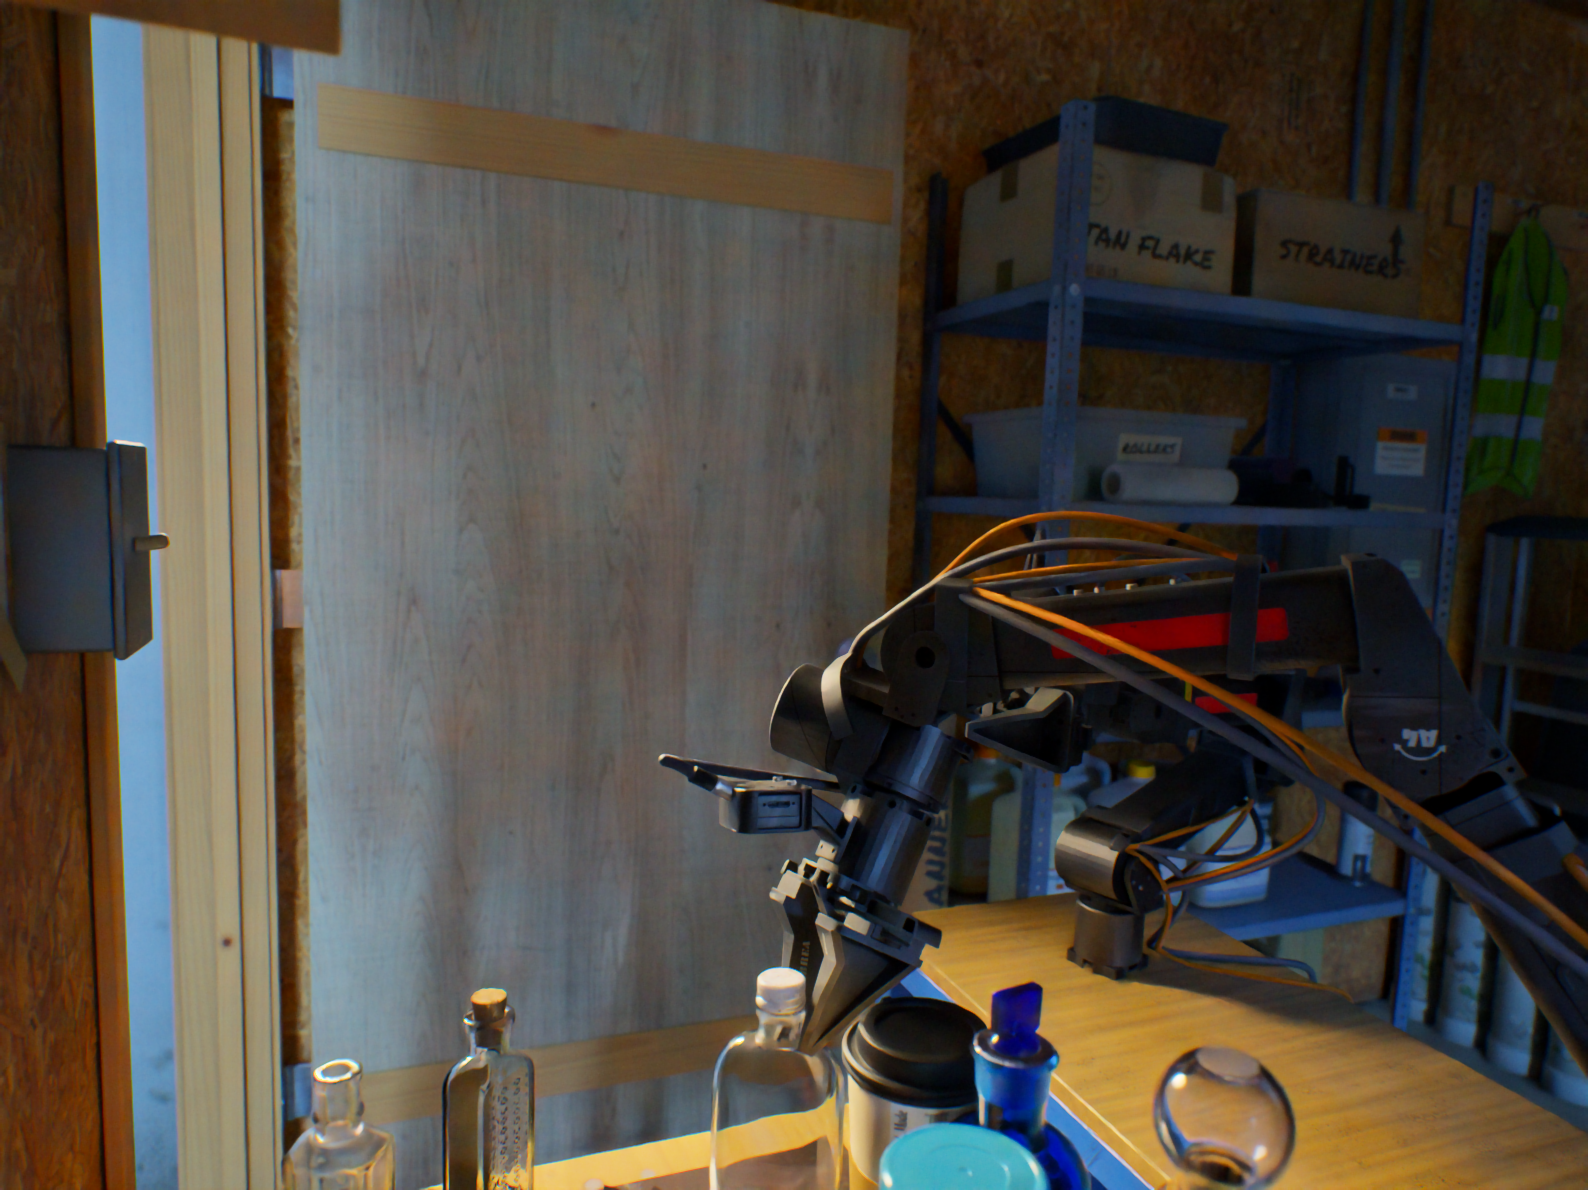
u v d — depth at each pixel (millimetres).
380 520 1587
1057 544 601
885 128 1797
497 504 1644
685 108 1675
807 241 1771
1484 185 1870
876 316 1830
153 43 1433
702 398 1739
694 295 1715
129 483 545
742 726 1830
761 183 1730
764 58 1710
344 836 1621
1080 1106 752
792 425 1799
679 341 1715
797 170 1748
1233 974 953
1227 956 982
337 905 1629
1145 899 929
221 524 1519
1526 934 463
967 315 1847
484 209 1588
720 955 1866
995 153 1878
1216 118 2183
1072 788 2022
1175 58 2129
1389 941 2665
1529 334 2464
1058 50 2030
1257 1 2187
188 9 271
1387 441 2303
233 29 283
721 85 1691
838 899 622
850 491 1851
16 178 530
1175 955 987
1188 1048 827
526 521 1662
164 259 1466
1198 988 929
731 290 1735
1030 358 2085
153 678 1589
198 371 1496
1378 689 512
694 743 1803
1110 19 2078
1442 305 2479
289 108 1570
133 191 1510
